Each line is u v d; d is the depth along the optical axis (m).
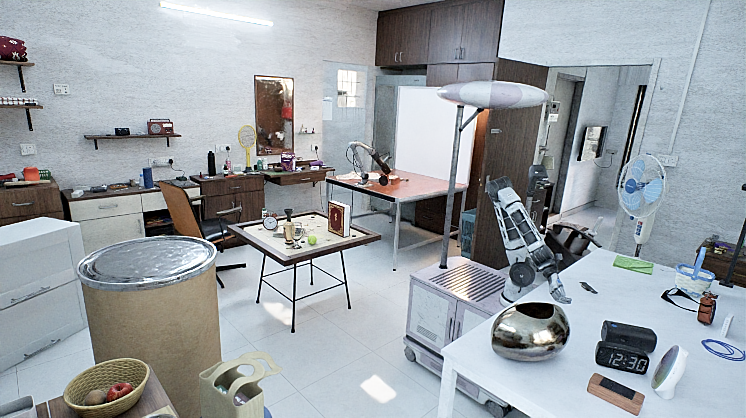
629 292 2.058
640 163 2.683
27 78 3.114
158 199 3.611
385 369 2.537
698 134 3.074
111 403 1.094
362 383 2.403
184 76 3.878
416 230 5.274
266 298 3.338
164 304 1.682
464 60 4.445
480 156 4.486
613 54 3.405
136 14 3.496
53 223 2.642
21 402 1.121
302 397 2.268
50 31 3.139
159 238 2.110
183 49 3.816
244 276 3.715
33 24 3.064
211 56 4.004
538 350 1.362
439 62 4.693
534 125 3.874
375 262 4.181
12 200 2.866
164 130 3.758
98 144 3.532
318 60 4.858
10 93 3.068
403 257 4.351
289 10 4.451
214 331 1.963
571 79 5.390
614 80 6.376
